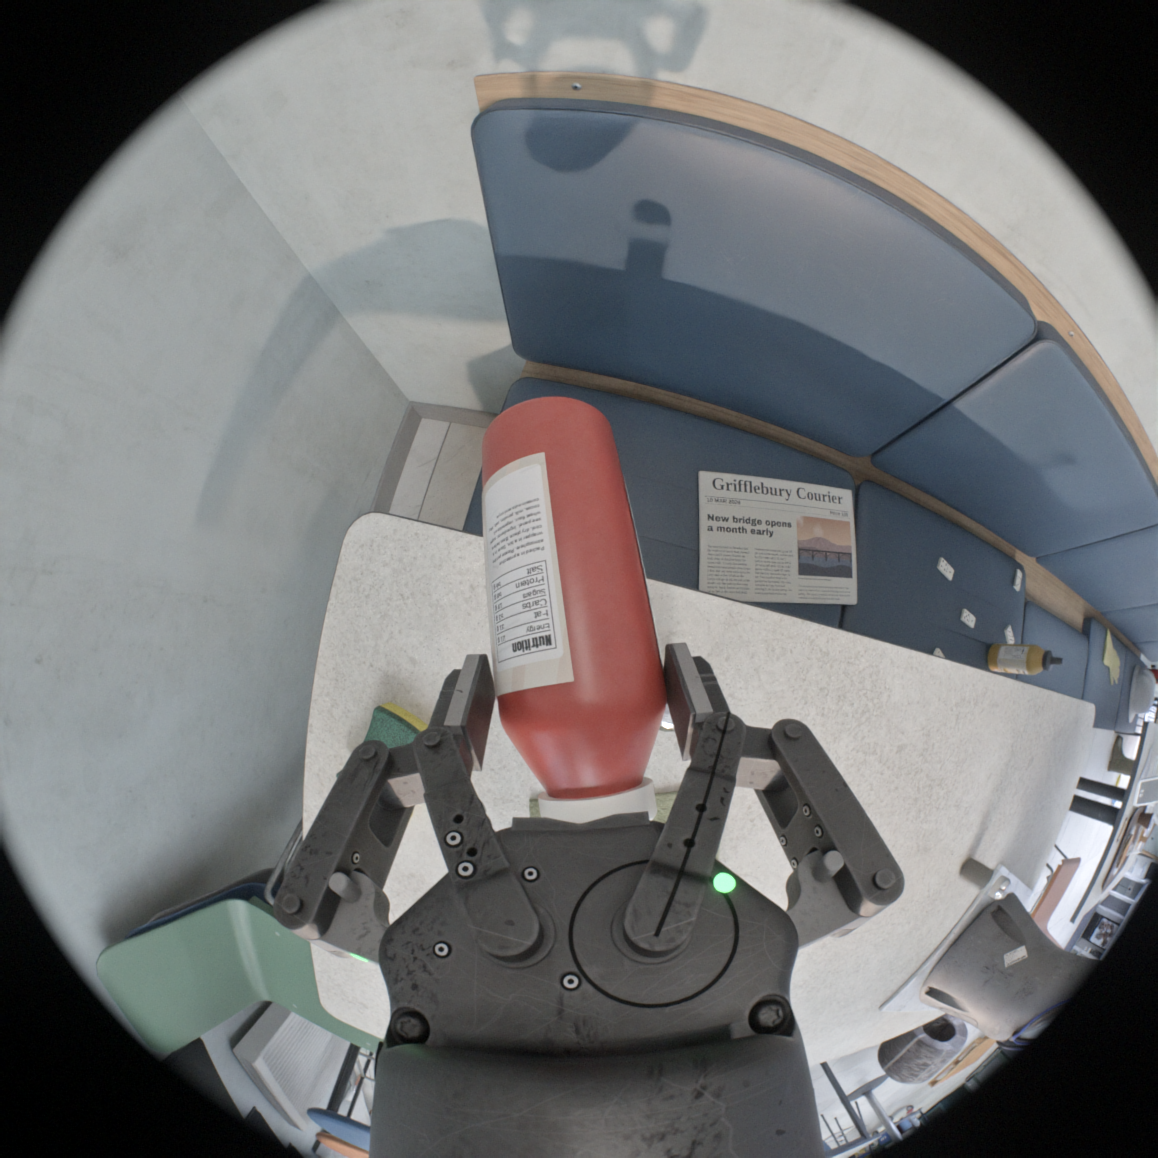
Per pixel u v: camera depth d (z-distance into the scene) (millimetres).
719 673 304
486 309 572
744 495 599
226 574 525
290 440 607
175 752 411
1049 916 493
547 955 53
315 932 51
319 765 295
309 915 52
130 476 286
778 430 670
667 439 615
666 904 55
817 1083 817
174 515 385
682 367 523
